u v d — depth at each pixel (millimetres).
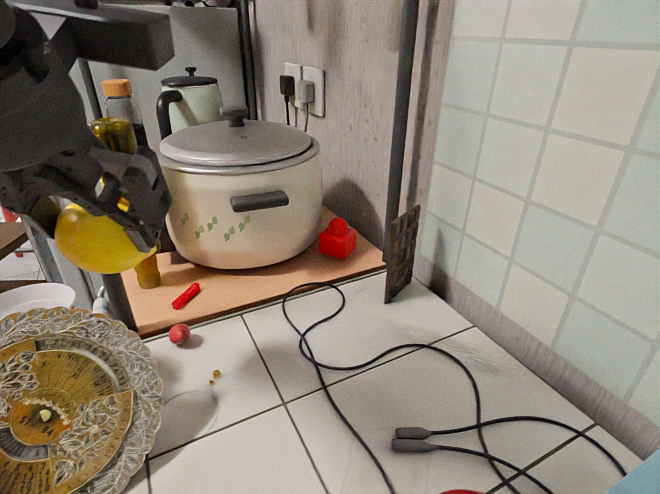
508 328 465
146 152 236
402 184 589
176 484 314
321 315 498
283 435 352
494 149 426
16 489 278
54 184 228
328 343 454
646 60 290
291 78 825
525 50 371
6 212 2089
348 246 613
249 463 329
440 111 486
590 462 333
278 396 389
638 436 356
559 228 379
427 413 373
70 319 320
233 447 342
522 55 374
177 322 485
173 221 546
